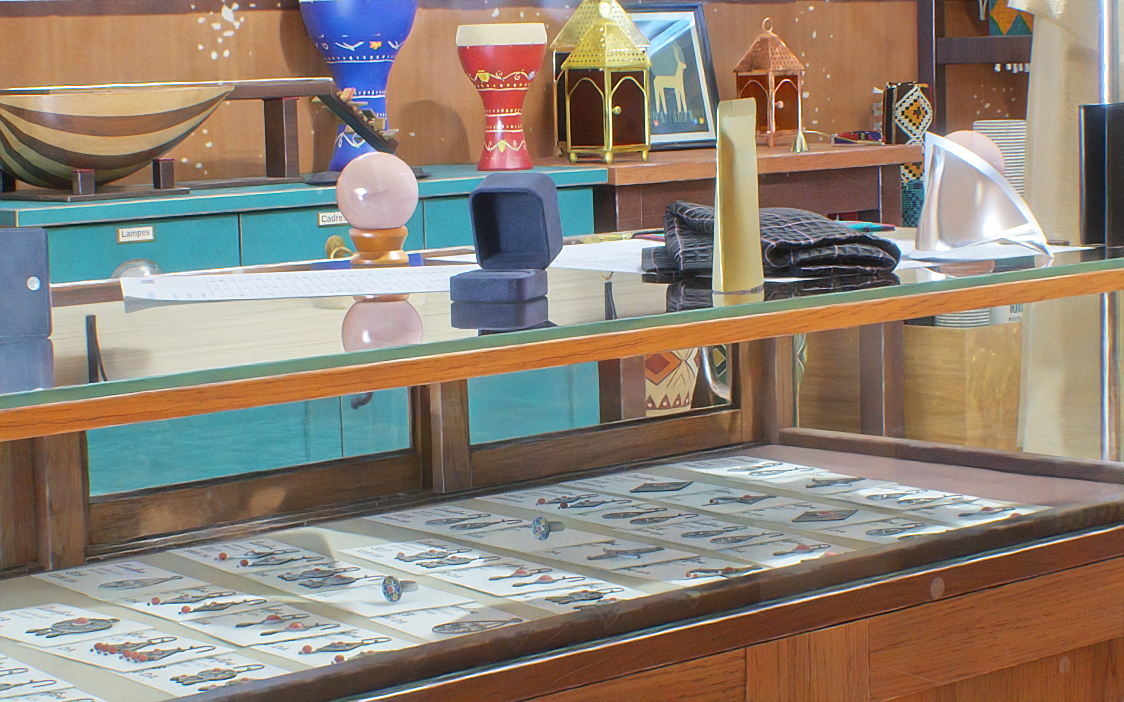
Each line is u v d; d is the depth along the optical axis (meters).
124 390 1.468
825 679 1.861
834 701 1.869
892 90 6.078
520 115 5.052
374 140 4.932
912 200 5.861
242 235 4.525
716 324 1.768
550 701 1.692
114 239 4.358
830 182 5.533
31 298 1.689
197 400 1.500
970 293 1.938
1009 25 6.303
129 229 4.375
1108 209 2.146
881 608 1.895
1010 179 5.841
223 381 1.511
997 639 1.984
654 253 2.088
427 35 5.337
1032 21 6.358
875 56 6.216
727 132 1.844
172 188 4.523
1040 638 2.018
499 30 4.969
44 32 4.764
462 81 5.404
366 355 1.577
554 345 1.675
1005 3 6.288
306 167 5.162
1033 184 3.833
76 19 4.805
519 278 1.834
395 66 5.289
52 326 1.694
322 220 4.632
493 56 4.977
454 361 1.622
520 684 1.674
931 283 1.909
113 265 4.360
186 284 2.045
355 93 5.041
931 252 2.062
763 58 5.851
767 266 1.966
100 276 4.345
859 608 1.880
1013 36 6.119
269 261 4.565
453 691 1.638
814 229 1.988
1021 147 5.848
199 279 2.086
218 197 4.468
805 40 6.058
